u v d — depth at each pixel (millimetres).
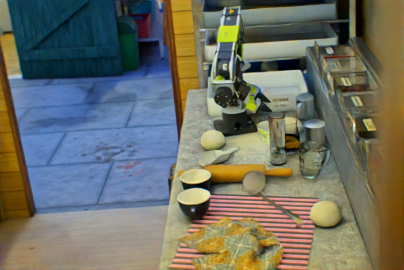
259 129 2291
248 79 2861
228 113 2413
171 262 1676
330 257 1651
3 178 3699
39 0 5994
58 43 6137
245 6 3215
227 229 1790
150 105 5423
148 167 4317
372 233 1587
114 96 5694
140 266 3257
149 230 3571
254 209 1895
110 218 3720
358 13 3043
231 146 2326
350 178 1870
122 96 5680
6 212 3781
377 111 220
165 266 1661
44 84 6143
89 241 3505
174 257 1692
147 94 5687
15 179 3703
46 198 4001
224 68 2246
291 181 2048
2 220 3765
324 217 1764
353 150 1817
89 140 4810
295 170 2117
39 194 4057
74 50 6130
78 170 4343
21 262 3359
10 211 3779
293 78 2864
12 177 3698
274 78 2862
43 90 5977
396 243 209
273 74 2855
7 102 3527
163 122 5049
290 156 2218
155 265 3256
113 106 5458
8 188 3724
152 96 5629
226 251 1669
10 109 3544
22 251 3456
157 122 5057
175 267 1650
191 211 1808
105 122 5128
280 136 2122
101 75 6224
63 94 5833
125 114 5264
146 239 3487
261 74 2854
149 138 4772
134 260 3309
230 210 1899
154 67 6427
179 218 1880
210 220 1854
